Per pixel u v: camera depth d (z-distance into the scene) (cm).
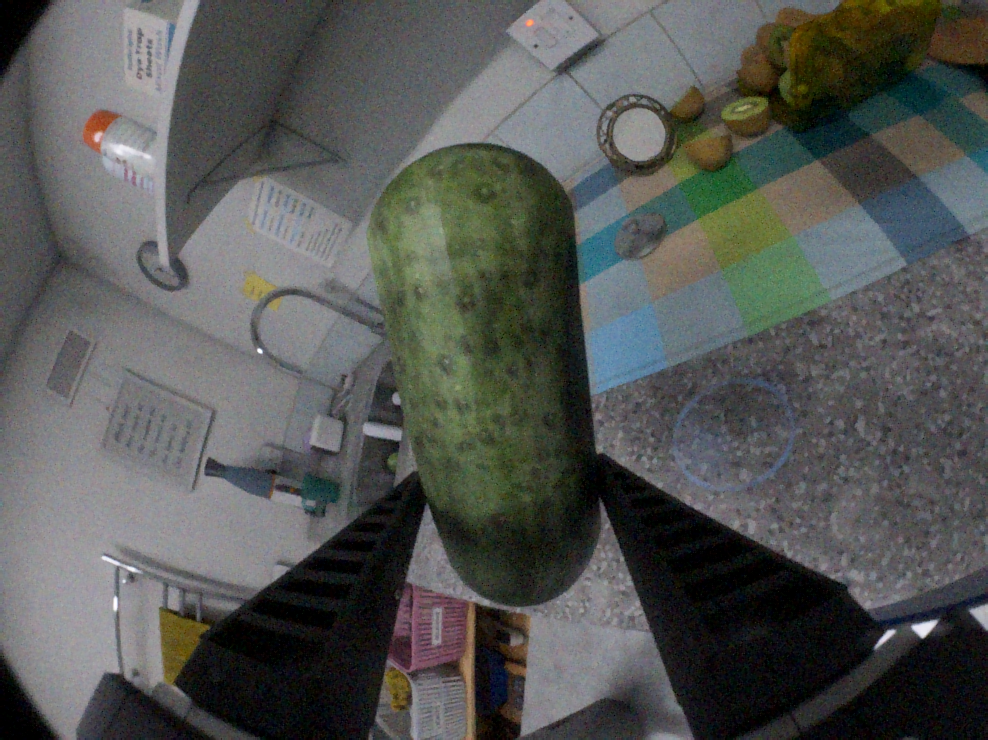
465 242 6.3
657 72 35.1
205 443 80.5
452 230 6.2
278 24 18.1
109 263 50.7
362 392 93.3
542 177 7.0
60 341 38.1
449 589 36.5
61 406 36.1
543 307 7.4
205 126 20.3
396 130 43.8
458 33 31.1
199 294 72.0
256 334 54.4
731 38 27.9
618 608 22.3
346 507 72.7
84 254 42.8
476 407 7.1
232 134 27.7
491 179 6.2
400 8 26.4
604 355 33.8
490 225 6.3
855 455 15.2
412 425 8.0
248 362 101.6
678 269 30.8
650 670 28.1
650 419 27.6
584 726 22.7
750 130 26.6
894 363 14.7
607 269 38.1
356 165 48.5
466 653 86.2
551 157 49.2
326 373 114.7
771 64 21.6
